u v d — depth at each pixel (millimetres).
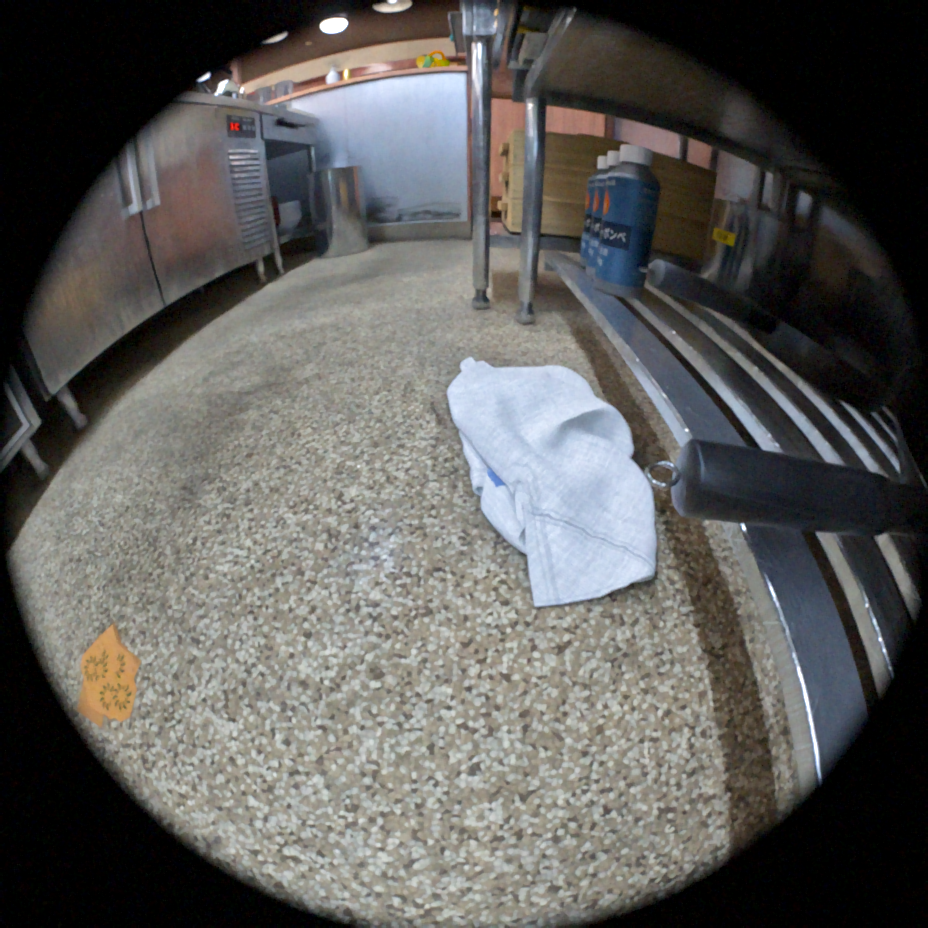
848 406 245
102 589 239
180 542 297
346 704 206
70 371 391
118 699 162
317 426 438
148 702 172
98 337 454
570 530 298
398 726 197
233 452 403
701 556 290
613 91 314
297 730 187
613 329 302
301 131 1039
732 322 379
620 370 551
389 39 1735
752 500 101
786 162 317
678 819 130
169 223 570
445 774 174
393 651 238
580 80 296
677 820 130
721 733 171
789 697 81
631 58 187
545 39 188
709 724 179
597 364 563
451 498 349
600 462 348
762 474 99
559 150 535
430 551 304
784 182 371
